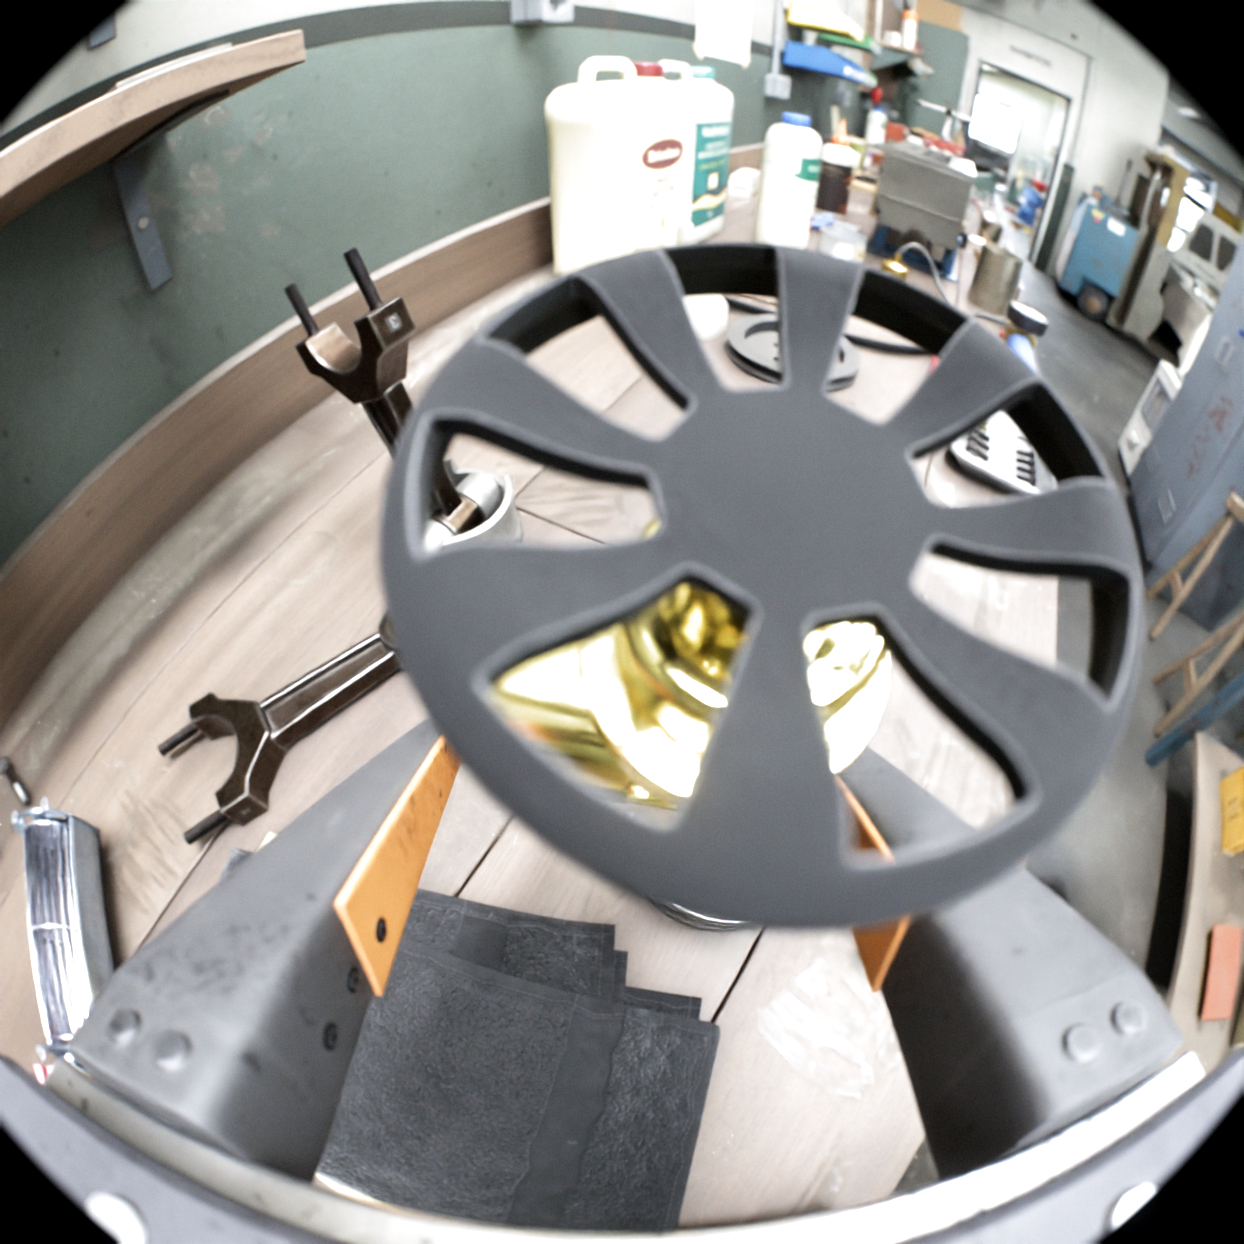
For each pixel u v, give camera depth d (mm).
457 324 588
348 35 287
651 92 445
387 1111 167
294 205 377
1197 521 1213
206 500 428
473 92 449
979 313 664
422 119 425
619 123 448
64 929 174
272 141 314
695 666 57
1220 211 3661
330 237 432
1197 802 840
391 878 72
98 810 263
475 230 563
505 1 377
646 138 481
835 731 68
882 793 78
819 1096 194
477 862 267
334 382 280
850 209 1017
